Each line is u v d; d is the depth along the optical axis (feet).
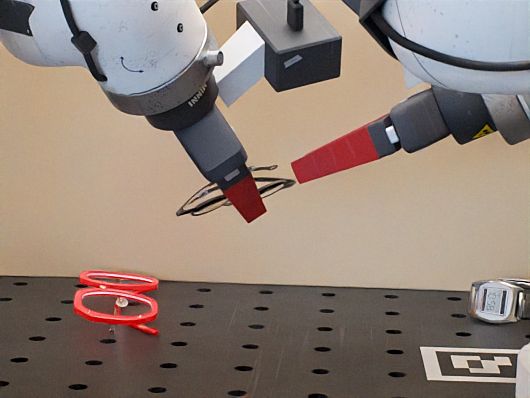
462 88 2.191
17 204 4.004
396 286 3.959
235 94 3.067
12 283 3.951
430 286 3.951
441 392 3.047
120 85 2.866
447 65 2.141
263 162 3.931
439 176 3.899
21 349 3.316
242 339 3.430
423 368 3.219
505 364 3.258
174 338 3.429
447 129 3.052
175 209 3.972
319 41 2.989
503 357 3.314
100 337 3.427
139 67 2.818
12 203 4.005
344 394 3.023
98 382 3.077
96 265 4.016
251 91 3.901
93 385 3.055
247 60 3.022
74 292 3.862
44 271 4.030
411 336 3.481
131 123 3.941
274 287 3.956
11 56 3.937
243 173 3.050
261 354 3.307
